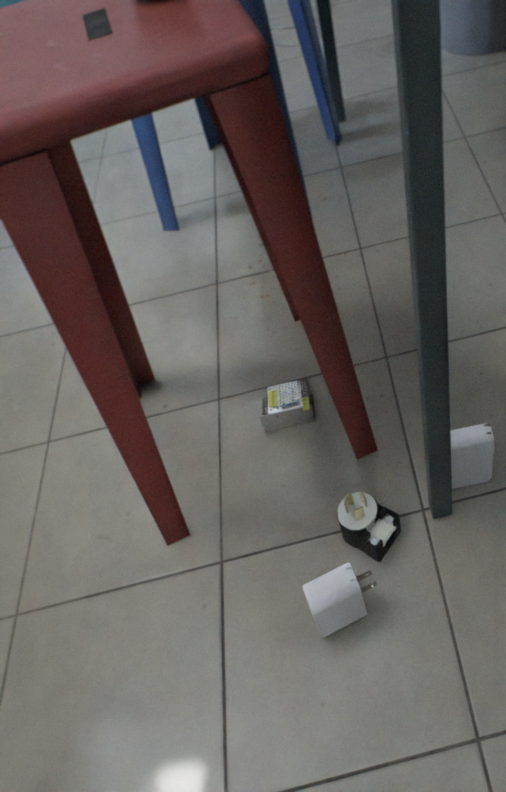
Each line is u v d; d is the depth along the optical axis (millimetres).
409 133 417
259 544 782
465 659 671
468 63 1444
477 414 859
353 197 1191
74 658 724
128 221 1235
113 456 893
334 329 689
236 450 872
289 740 645
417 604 713
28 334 1072
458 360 920
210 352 992
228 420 906
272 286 1068
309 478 831
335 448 854
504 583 715
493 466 807
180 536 795
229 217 1202
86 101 464
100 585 775
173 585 763
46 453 911
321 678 678
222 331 1017
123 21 530
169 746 656
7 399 986
